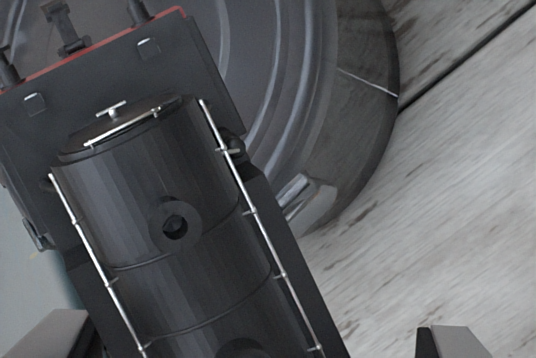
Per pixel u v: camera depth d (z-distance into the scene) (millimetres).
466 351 168
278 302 157
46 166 170
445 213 367
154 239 140
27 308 437
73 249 171
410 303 370
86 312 178
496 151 360
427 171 371
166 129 146
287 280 158
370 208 380
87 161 146
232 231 152
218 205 151
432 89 373
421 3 378
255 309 153
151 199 146
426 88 377
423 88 376
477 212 361
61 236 172
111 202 147
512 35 361
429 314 366
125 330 164
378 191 379
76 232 172
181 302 151
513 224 355
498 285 355
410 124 376
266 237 156
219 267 151
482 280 358
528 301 350
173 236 142
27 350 162
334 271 385
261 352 148
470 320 359
